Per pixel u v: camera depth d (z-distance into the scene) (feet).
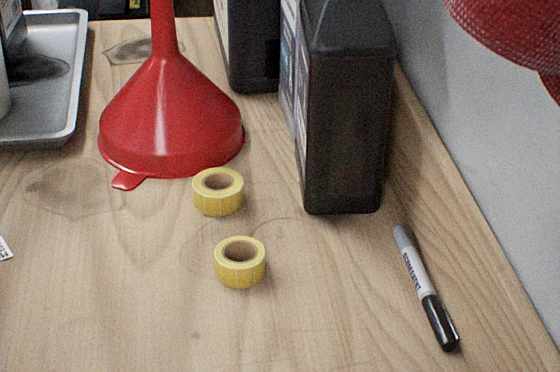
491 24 0.849
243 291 2.057
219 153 2.507
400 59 2.418
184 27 3.369
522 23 0.838
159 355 1.877
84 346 1.898
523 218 1.599
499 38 0.853
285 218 2.308
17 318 1.972
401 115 2.277
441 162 1.966
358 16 2.006
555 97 1.020
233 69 2.848
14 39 3.042
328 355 1.882
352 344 1.912
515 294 1.586
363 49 1.996
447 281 1.960
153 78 2.445
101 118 2.579
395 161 2.375
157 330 1.942
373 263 2.152
